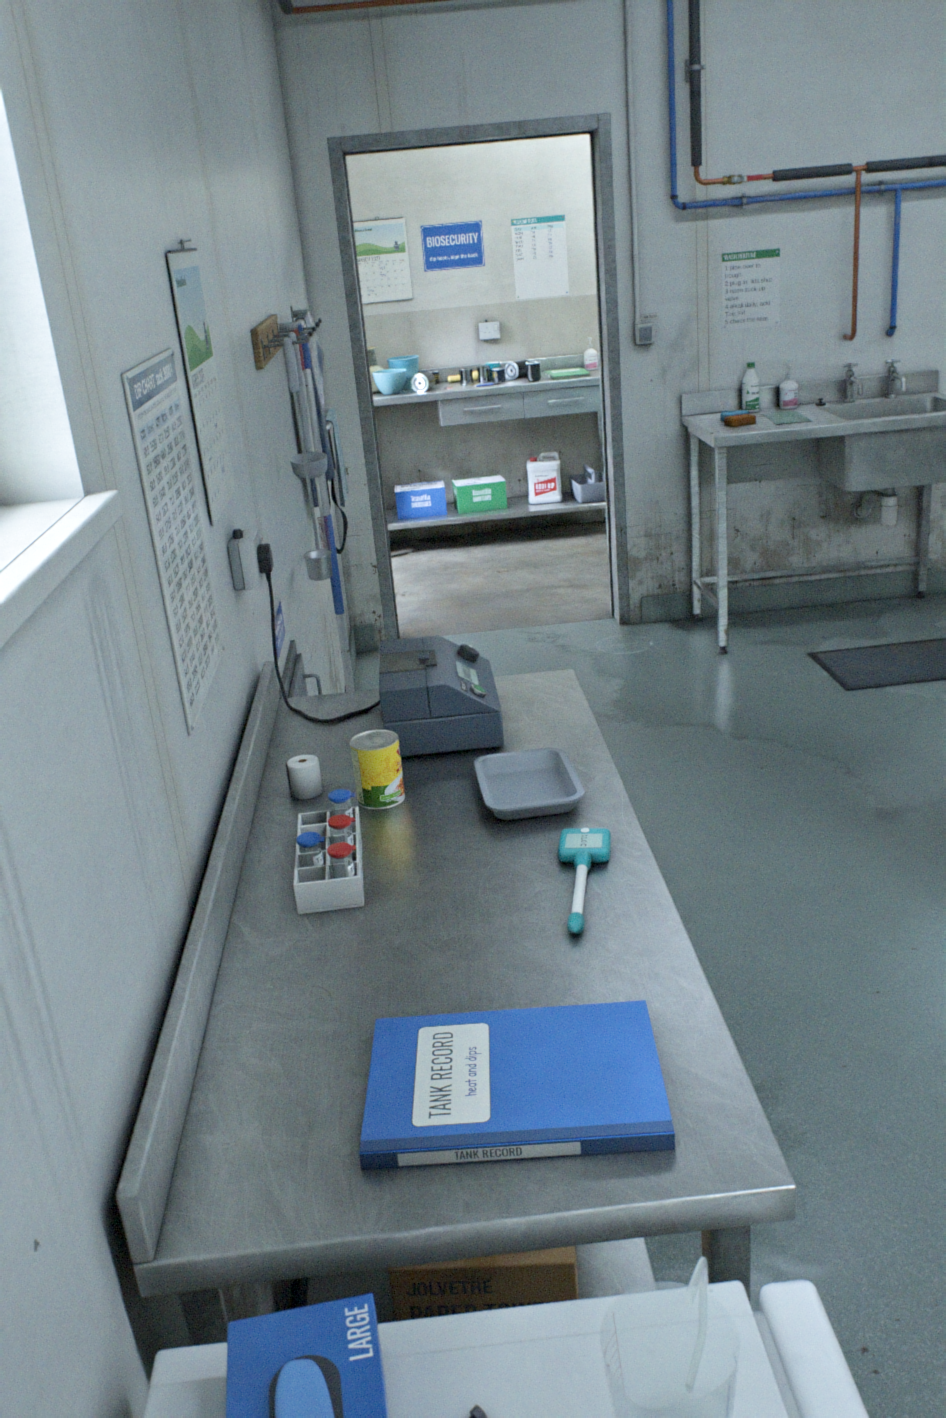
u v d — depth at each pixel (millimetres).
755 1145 1148
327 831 1731
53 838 1034
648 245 4880
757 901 3219
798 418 4805
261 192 3422
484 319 6856
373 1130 1182
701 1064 1262
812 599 5463
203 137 2379
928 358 5120
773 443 5207
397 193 6587
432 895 1627
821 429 4645
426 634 5567
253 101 3465
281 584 2913
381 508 5194
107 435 1367
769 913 3160
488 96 4645
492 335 6846
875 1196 2245
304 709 2310
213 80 2623
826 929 3070
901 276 4991
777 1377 994
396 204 6607
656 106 4697
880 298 5017
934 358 5122
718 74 4671
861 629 5130
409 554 6959
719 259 4918
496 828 1791
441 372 6926
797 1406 967
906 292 5016
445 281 6768
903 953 2946
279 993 1446
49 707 1060
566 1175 1133
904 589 5475
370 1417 902
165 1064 1209
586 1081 1223
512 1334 1035
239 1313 1582
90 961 1102
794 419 4791
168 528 1624
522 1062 1259
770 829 3579
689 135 4743
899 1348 1948
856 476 4782
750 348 5055
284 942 1550
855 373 5122
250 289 2908
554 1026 1310
